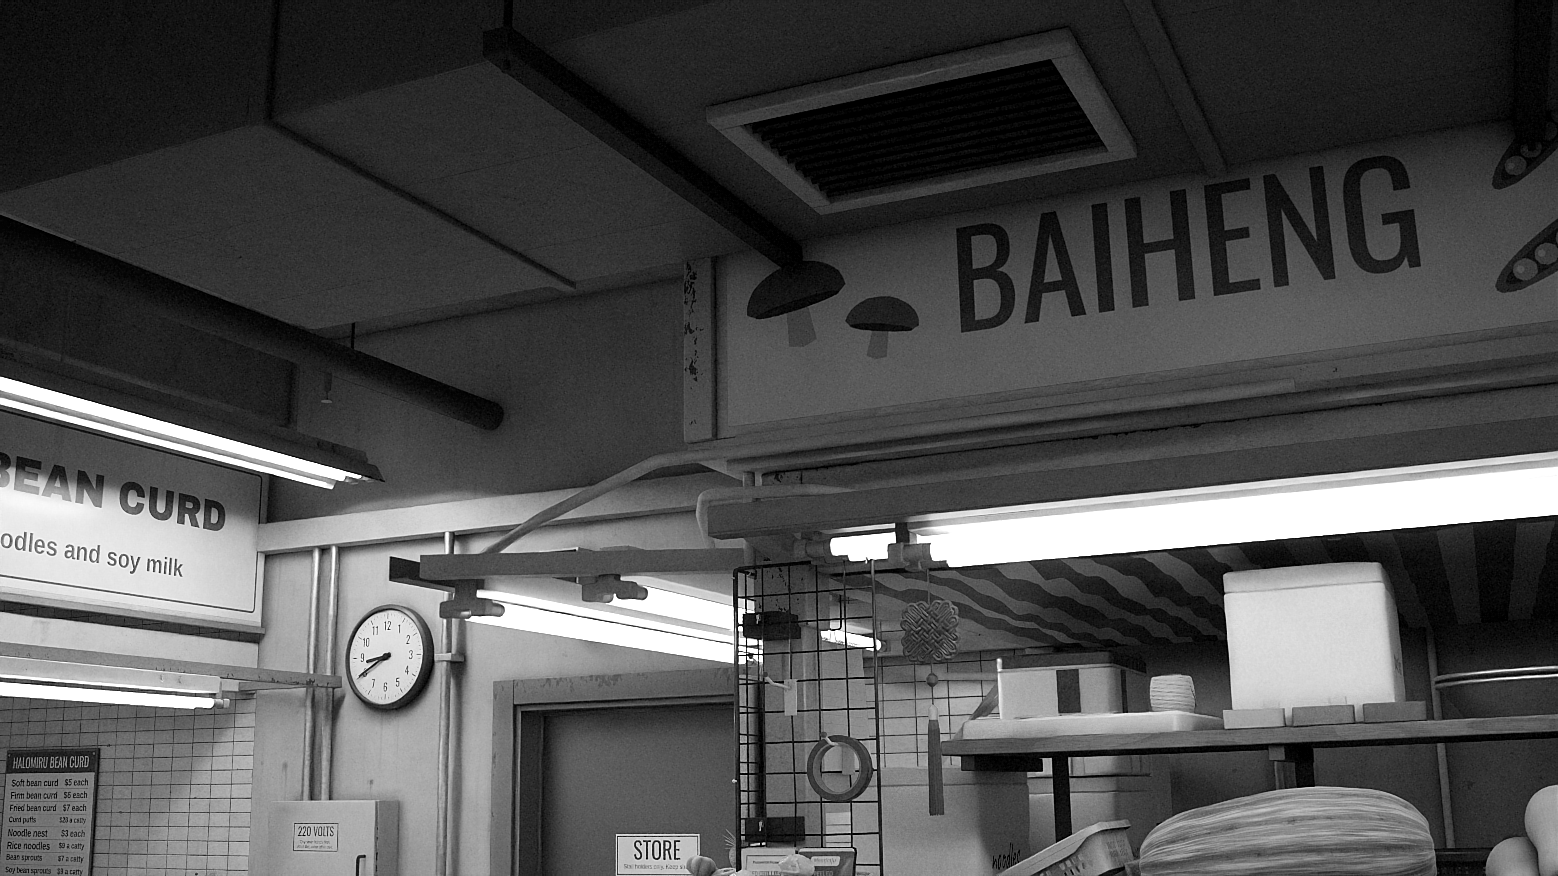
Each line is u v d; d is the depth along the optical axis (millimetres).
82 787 5660
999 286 2513
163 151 2234
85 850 5592
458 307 5244
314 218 2509
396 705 5087
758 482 2809
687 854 4684
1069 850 2317
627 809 4803
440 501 5223
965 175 2347
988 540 2154
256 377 5455
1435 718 3762
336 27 2121
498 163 2310
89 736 5713
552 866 4876
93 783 5640
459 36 2018
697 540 4769
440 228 2567
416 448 5313
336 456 4855
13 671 4010
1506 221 2196
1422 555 2559
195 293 3953
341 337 5552
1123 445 2460
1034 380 2455
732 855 2590
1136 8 1858
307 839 5029
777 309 2682
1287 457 1962
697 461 2603
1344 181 2308
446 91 2070
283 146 2202
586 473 4993
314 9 2147
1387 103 2152
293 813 5075
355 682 5185
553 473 5048
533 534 5033
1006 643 4231
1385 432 2292
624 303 5064
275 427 4686
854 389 2588
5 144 2390
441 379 5327
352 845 4947
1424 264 2233
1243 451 1987
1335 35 1953
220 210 2464
